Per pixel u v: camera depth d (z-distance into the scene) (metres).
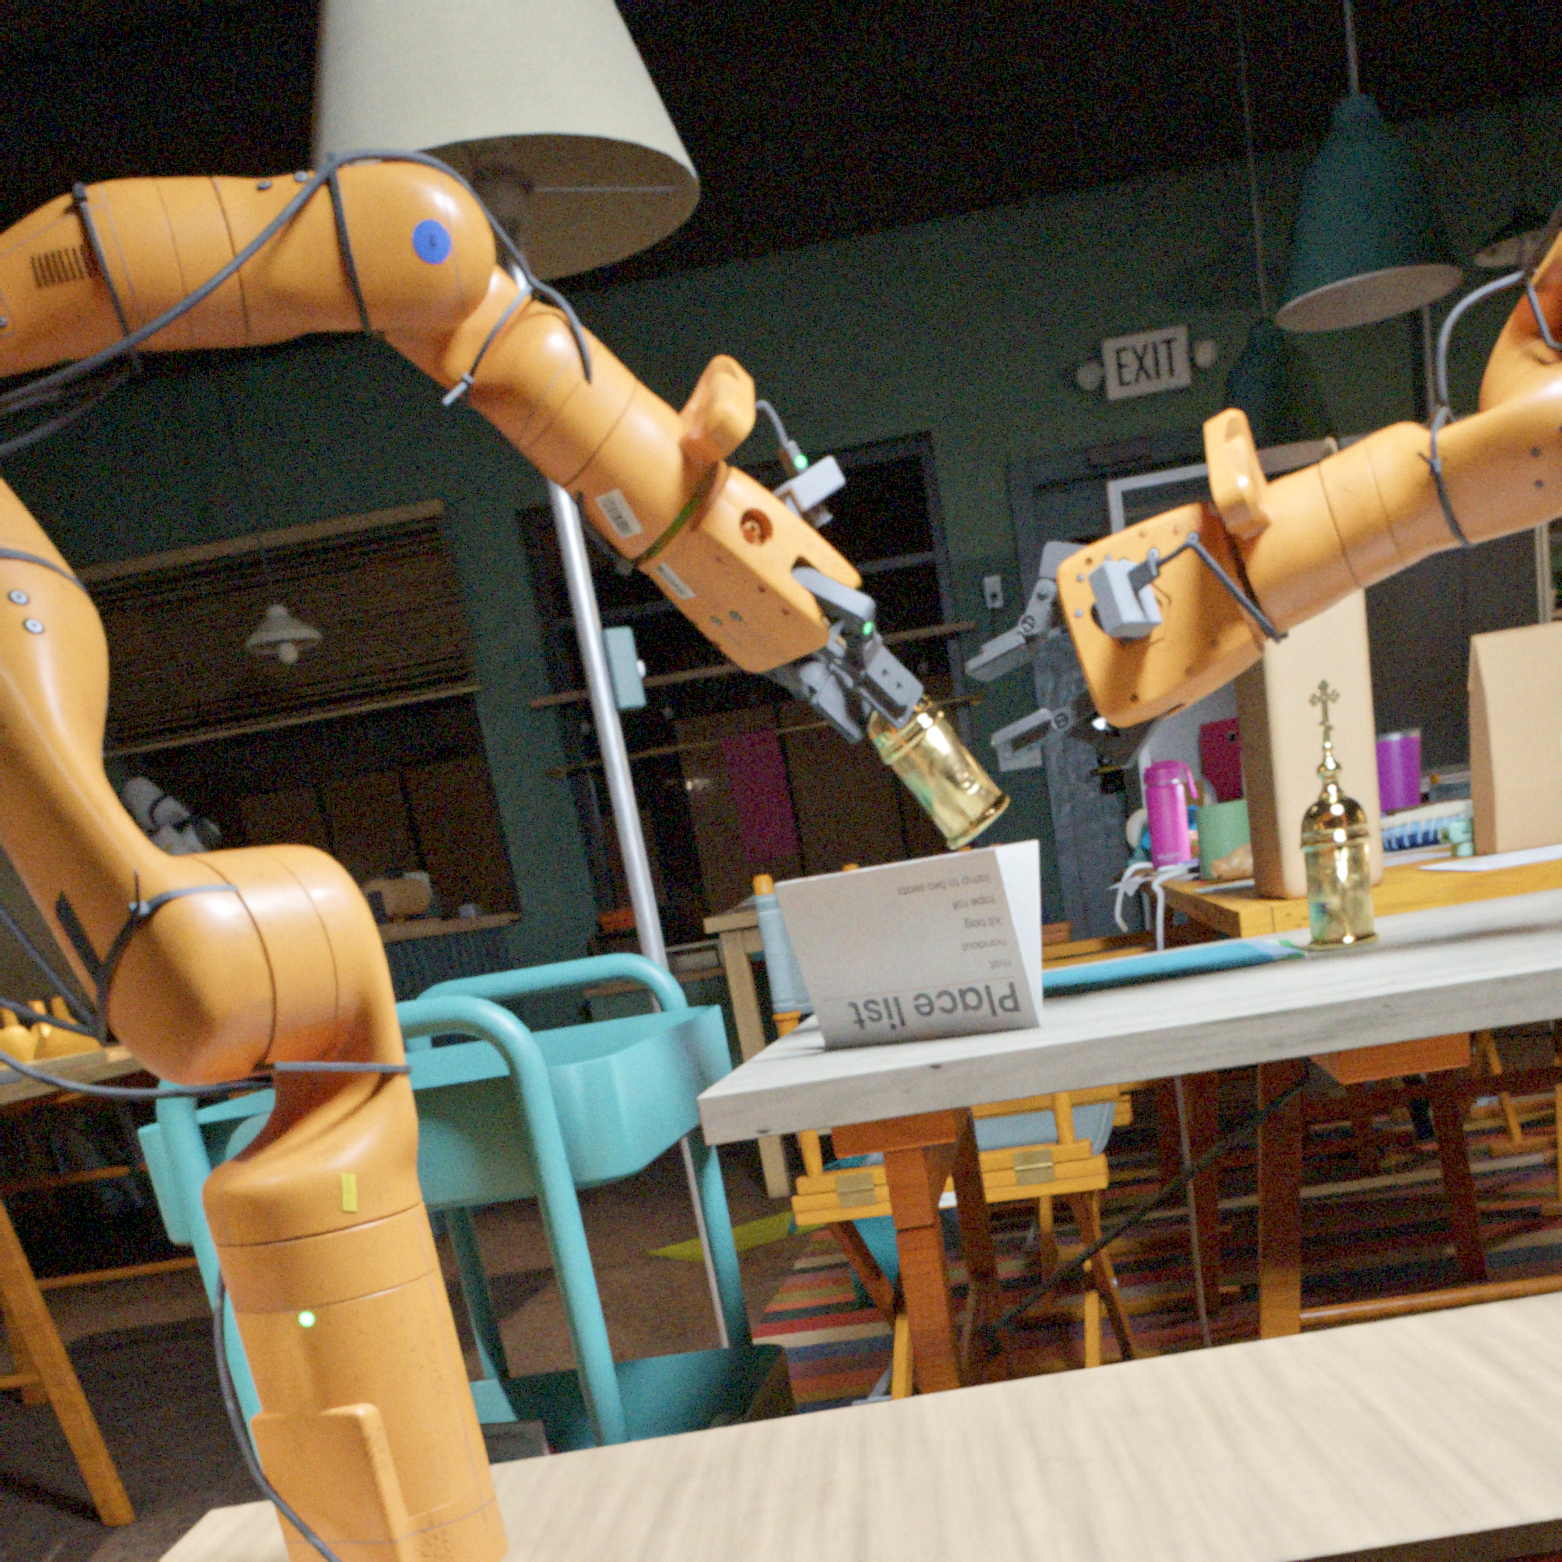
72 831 0.708
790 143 5.416
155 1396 3.907
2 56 4.170
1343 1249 3.476
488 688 6.848
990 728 6.779
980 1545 0.759
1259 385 3.560
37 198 4.955
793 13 4.616
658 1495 0.893
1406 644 6.422
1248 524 0.966
